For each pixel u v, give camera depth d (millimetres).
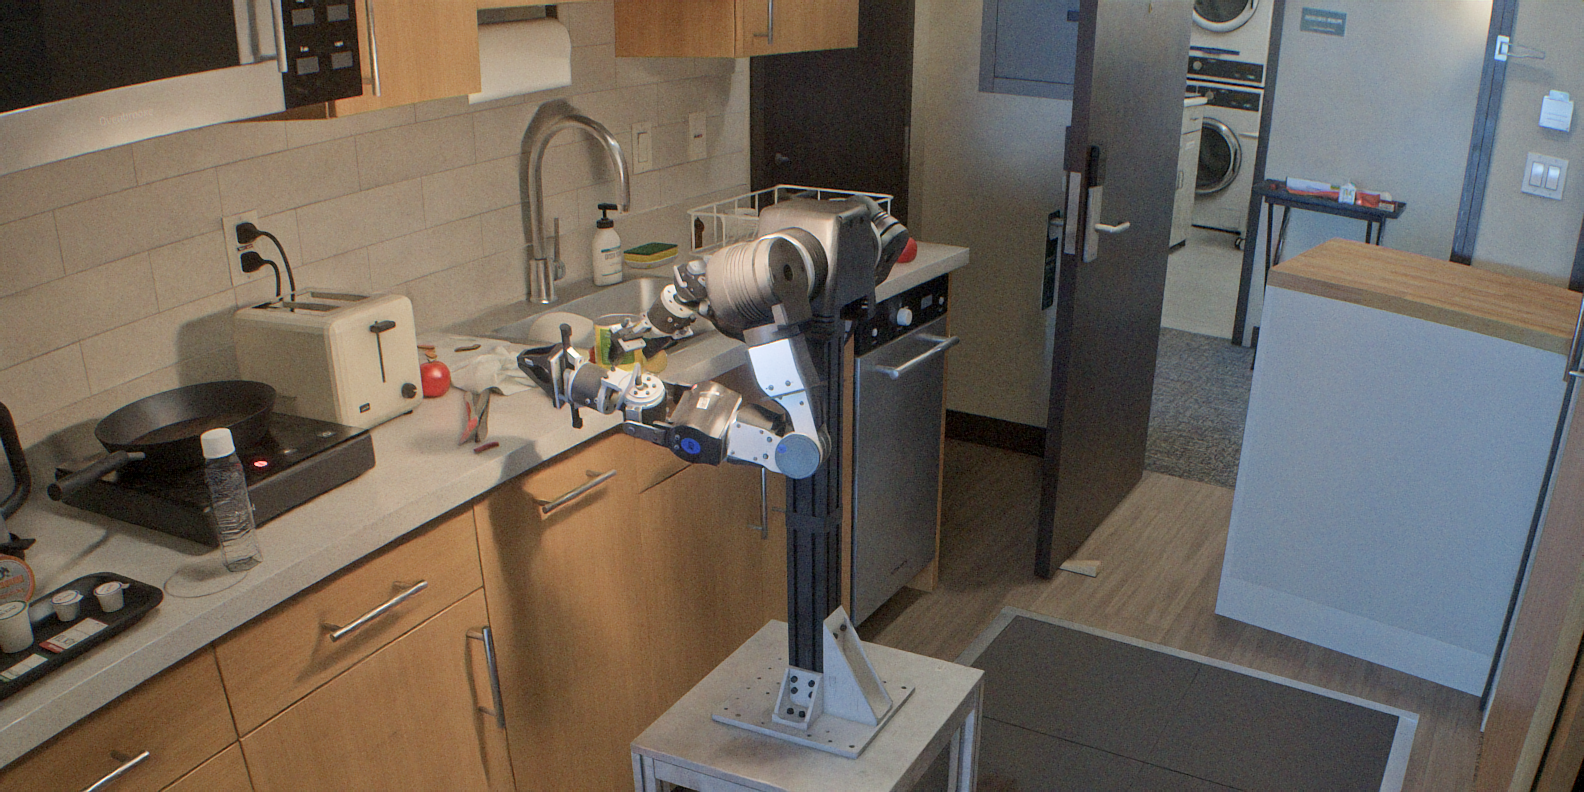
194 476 1476
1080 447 3416
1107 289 3257
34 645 1239
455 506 1642
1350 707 2989
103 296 1632
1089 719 2896
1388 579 3064
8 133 1100
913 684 2083
